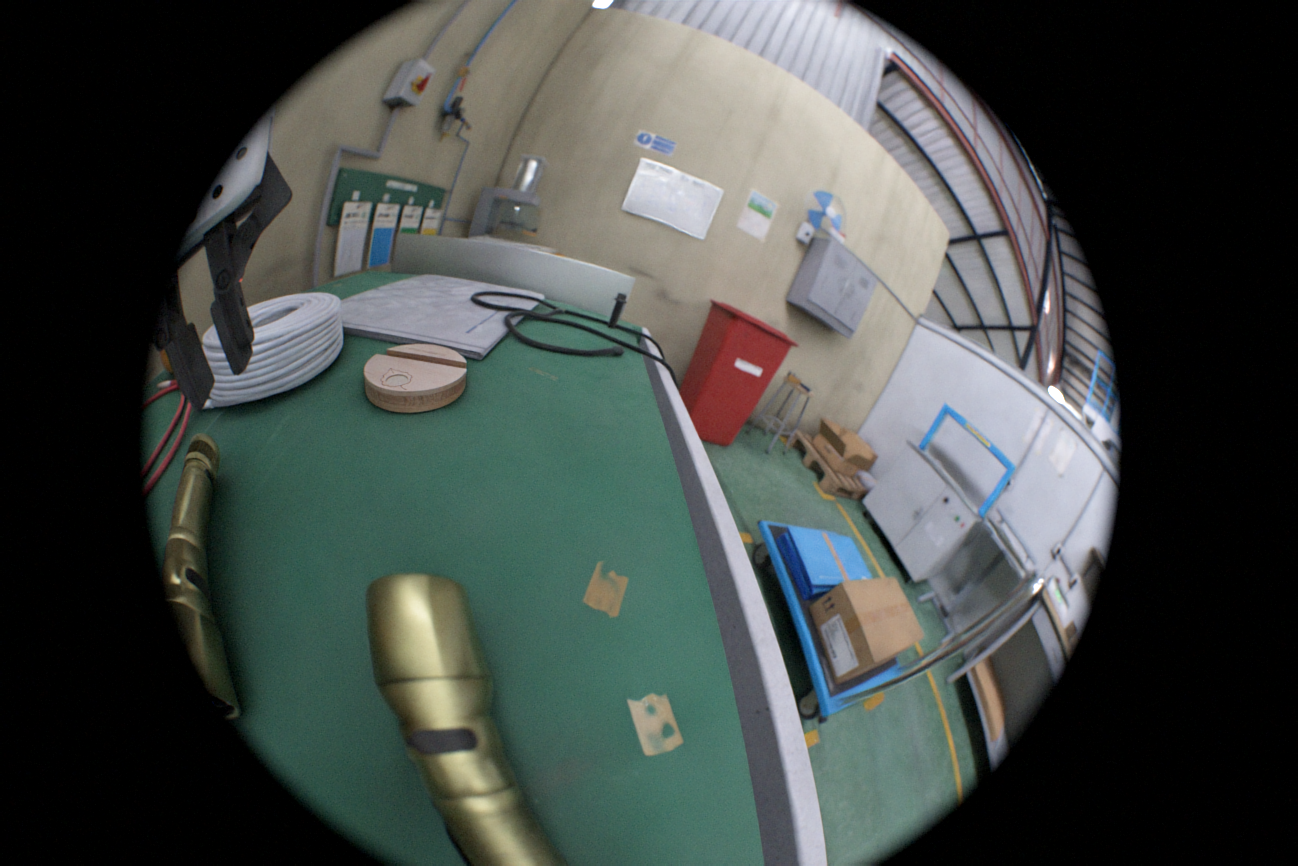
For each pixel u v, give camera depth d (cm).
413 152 60.9
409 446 16.0
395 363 19.3
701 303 213.4
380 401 17.0
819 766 47.1
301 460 10.8
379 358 19.0
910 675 39.1
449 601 7.4
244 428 8.8
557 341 40.2
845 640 68.5
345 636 6.4
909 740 45.5
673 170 153.4
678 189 162.2
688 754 7.6
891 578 89.7
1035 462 76.5
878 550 175.4
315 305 15.3
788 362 243.6
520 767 5.7
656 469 23.5
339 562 8.6
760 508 170.1
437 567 11.2
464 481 15.9
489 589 11.5
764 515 165.5
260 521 6.7
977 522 111.8
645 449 25.3
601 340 47.2
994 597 86.2
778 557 110.1
